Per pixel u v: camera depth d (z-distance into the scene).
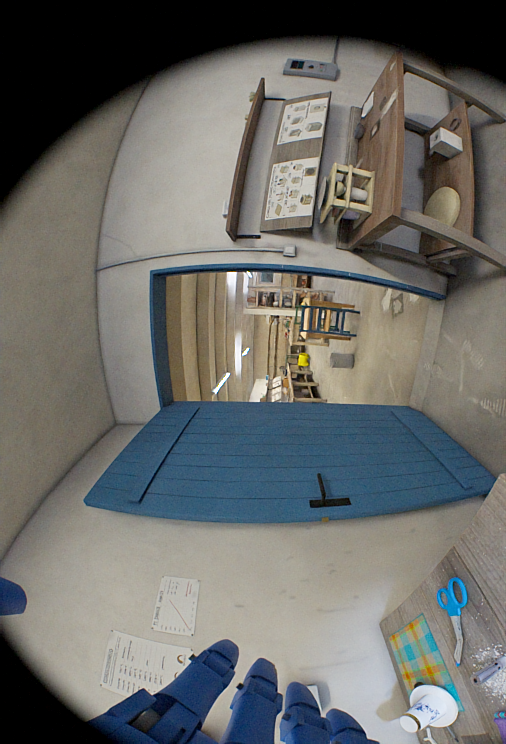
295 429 1.346
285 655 0.432
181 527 0.790
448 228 0.694
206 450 1.056
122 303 1.063
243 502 0.797
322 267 1.233
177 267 1.060
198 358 3.382
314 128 0.658
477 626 0.217
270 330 9.545
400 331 2.117
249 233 1.061
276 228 1.024
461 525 0.927
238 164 0.694
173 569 0.615
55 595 0.307
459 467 1.118
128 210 0.772
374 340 2.746
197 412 1.414
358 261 1.242
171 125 0.494
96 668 0.191
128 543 0.643
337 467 1.056
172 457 0.963
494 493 0.258
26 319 0.462
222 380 4.250
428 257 1.192
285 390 7.732
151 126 0.439
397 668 0.377
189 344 2.962
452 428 1.442
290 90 0.497
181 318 2.153
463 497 0.925
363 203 0.835
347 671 0.396
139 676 0.243
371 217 0.799
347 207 0.764
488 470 1.104
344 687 0.349
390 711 0.269
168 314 2.090
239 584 0.629
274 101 0.549
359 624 0.539
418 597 0.387
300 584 0.664
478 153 0.647
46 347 0.645
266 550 0.775
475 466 1.133
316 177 0.821
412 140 0.794
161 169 0.688
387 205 0.644
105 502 0.628
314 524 0.921
